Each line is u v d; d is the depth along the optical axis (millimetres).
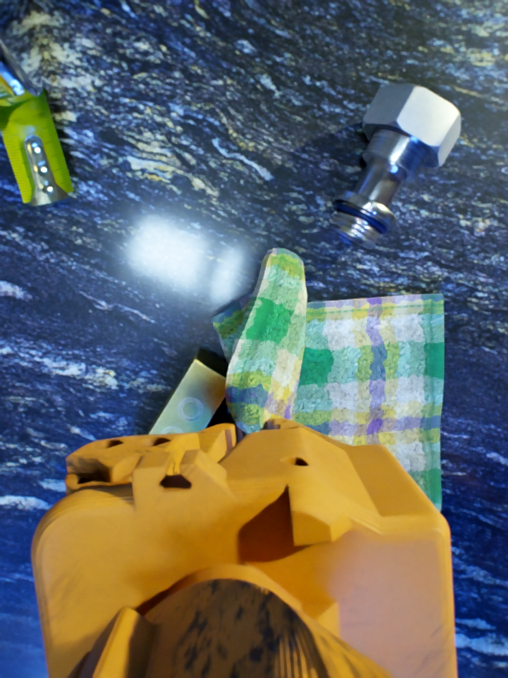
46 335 179
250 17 166
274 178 175
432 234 182
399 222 181
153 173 172
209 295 181
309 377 184
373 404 187
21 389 182
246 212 177
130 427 187
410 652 67
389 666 68
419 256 183
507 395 195
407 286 185
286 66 170
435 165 162
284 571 66
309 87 171
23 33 145
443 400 194
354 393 186
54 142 161
